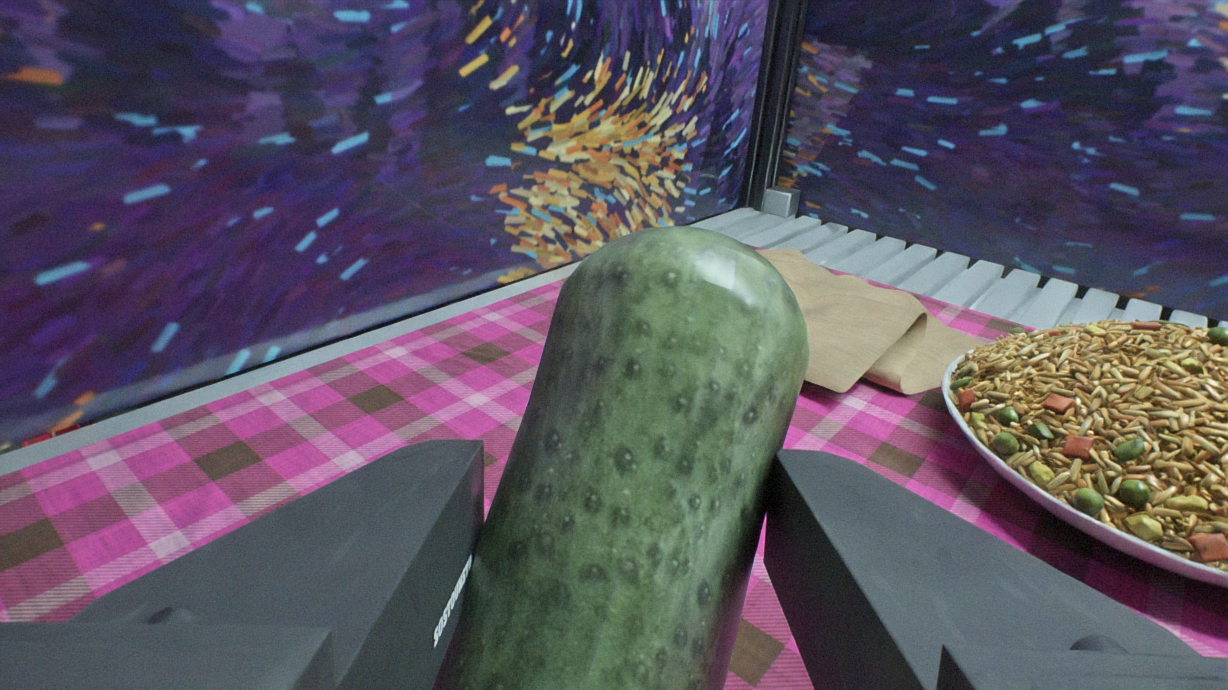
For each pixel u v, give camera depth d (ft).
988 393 1.093
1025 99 1.919
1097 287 1.948
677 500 0.370
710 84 2.117
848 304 1.513
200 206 1.115
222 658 0.192
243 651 0.195
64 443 1.037
